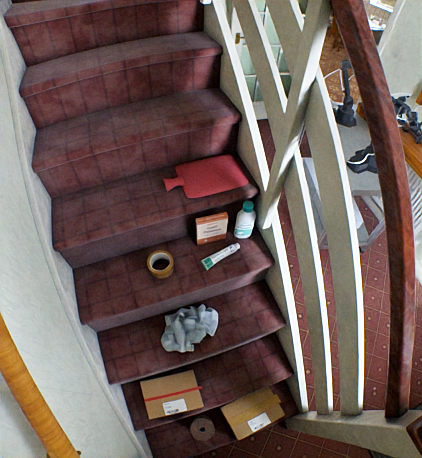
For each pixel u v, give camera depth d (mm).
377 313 1817
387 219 496
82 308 998
